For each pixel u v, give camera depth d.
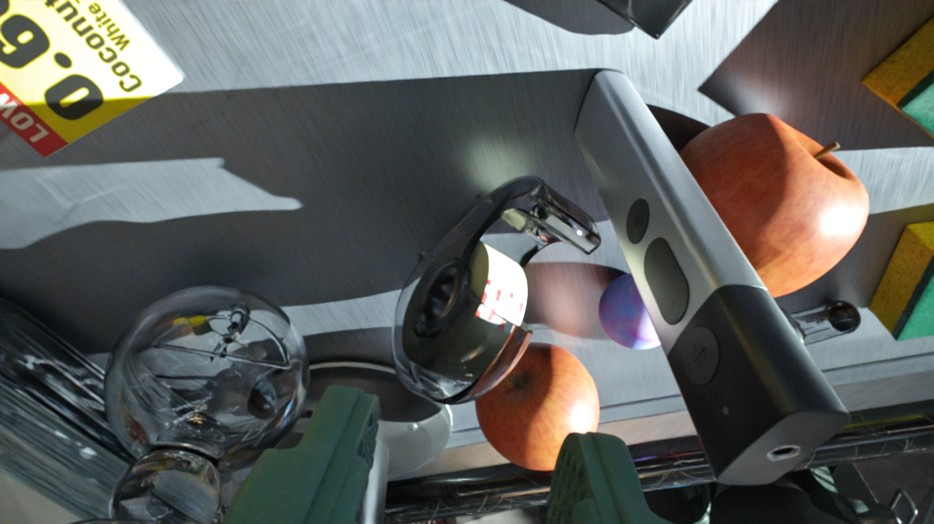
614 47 0.180
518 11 0.171
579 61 0.183
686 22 0.175
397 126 0.198
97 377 0.276
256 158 0.206
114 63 0.178
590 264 0.249
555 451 0.246
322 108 0.192
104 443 0.273
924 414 0.312
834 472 1.175
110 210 0.221
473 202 0.223
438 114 0.195
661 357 0.301
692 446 0.335
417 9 0.170
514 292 0.193
